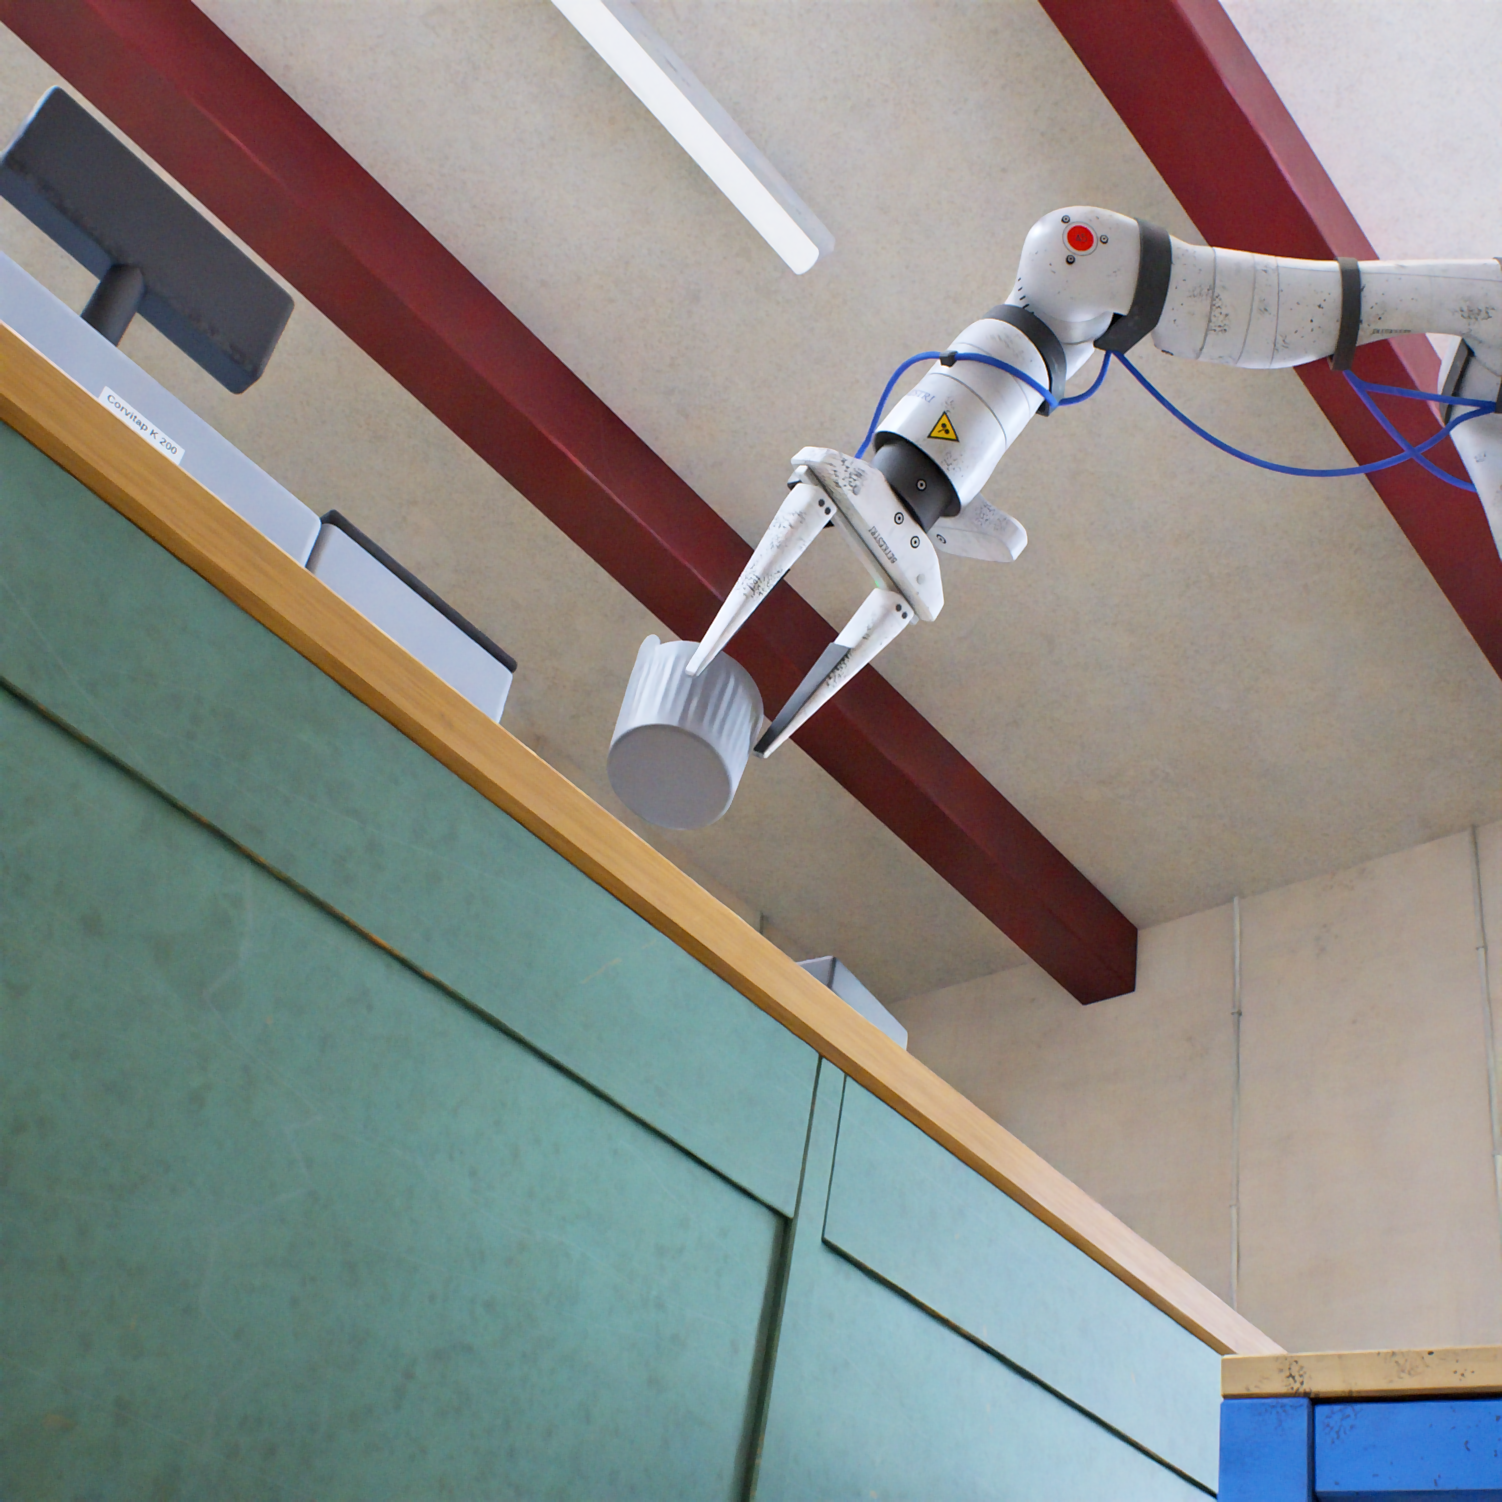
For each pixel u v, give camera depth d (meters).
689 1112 0.644
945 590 3.471
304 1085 0.523
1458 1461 0.571
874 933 4.516
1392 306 1.075
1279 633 3.390
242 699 0.542
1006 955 4.484
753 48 2.617
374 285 2.892
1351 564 3.213
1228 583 3.311
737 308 3.015
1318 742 3.619
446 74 2.747
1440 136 2.513
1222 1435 0.617
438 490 3.511
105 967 0.483
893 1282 0.707
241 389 0.865
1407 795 3.699
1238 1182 3.699
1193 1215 3.735
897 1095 0.739
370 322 2.958
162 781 0.511
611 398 3.232
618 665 3.846
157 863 0.506
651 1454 0.586
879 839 4.183
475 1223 0.558
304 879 0.541
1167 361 2.933
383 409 3.360
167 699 0.521
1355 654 3.396
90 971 0.479
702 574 3.326
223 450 0.789
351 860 0.557
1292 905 3.989
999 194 2.740
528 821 0.621
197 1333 0.473
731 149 2.724
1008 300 1.156
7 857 0.470
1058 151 2.660
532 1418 0.553
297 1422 0.488
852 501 1.046
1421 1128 3.458
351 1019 0.544
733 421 3.223
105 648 0.509
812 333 3.028
